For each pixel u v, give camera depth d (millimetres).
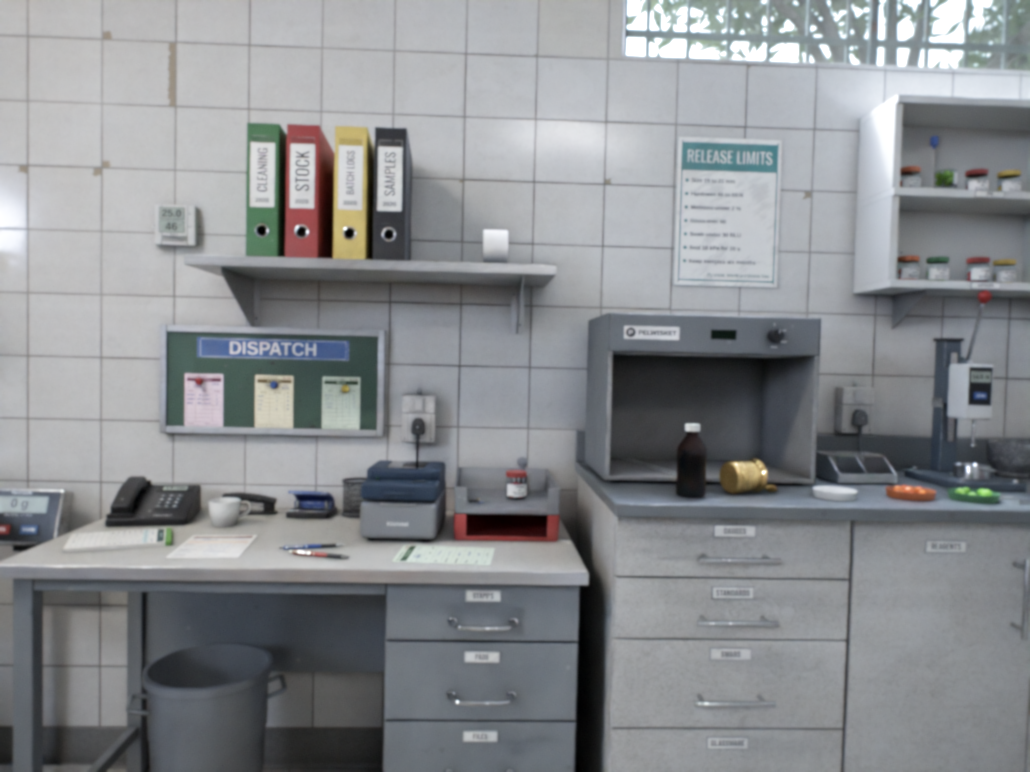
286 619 2132
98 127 2112
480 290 2170
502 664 1613
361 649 2143
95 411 2141
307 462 2170
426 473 1843
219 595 2122
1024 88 2210
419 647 1604
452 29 2140
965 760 1634
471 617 1606
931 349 2228
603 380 1838
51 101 2106
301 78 2129
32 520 2031
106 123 2113
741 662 1607
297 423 2148
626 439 2125
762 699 1586
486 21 2142
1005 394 2243
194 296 2141
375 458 2177
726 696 1608
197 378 2117
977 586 1621
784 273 2203
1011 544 1620
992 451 2076
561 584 1579
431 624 1603
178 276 2136
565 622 1614
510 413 2187
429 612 1602
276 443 2164
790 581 1604
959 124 2163
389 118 2142
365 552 1695
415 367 2171
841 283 2210
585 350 2188
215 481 2161
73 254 2123
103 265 2127
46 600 2155
